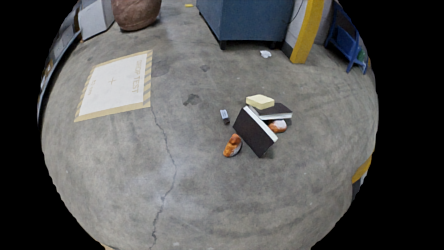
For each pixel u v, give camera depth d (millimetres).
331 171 564
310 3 621
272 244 387
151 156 616
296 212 469
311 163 604
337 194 472
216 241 418
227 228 454
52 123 642
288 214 469
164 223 453
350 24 1017
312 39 875
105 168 556
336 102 858
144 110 752
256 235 427
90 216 384
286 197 519
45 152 476
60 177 442
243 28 933
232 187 556
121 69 944
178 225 454
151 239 399
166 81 875
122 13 1057
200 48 1091
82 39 1339
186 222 465
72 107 740
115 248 304
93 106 751
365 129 714
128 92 819
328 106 827
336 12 893
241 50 1102
